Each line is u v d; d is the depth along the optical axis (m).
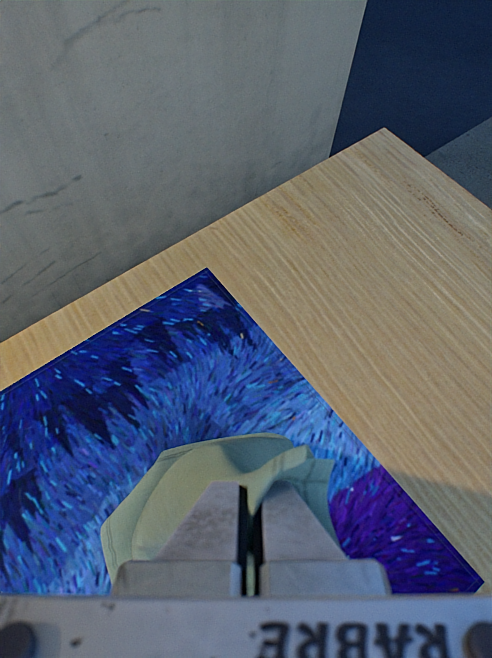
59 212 0.822
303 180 0.608
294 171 1.209
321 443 0.442
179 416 0.450
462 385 0.477
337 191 0.601
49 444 0.432
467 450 0.445
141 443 0.436
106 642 0.056
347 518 0.411
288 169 1.185
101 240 0.944
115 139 0.783
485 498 0.424
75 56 0.637
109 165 0.816
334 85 1.048
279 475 0.121
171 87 0.776
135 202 0.925
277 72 0.906
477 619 0.058
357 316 0.512
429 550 0.400
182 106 0.821
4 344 0.480
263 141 1.037
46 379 0.463
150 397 0.458
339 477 0.428
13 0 0.542
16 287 0.889
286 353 0.487
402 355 0.491
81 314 0.500
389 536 0.405
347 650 0.055
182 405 0.455
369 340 0.498
